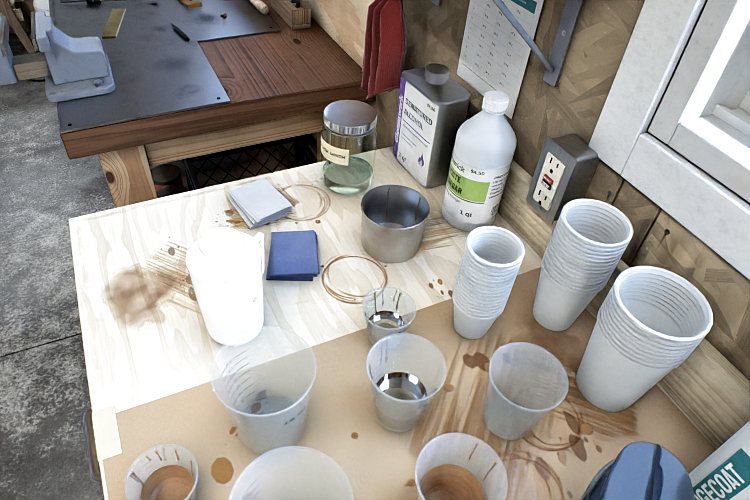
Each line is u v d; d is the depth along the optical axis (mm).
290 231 779
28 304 1779
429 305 719
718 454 445
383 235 734
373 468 554
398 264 771
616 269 668
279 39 1297
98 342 642
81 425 1489
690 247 585
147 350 639
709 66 517
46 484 1363
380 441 576
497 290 601
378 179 913
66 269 1904
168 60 1173
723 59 520
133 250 756
